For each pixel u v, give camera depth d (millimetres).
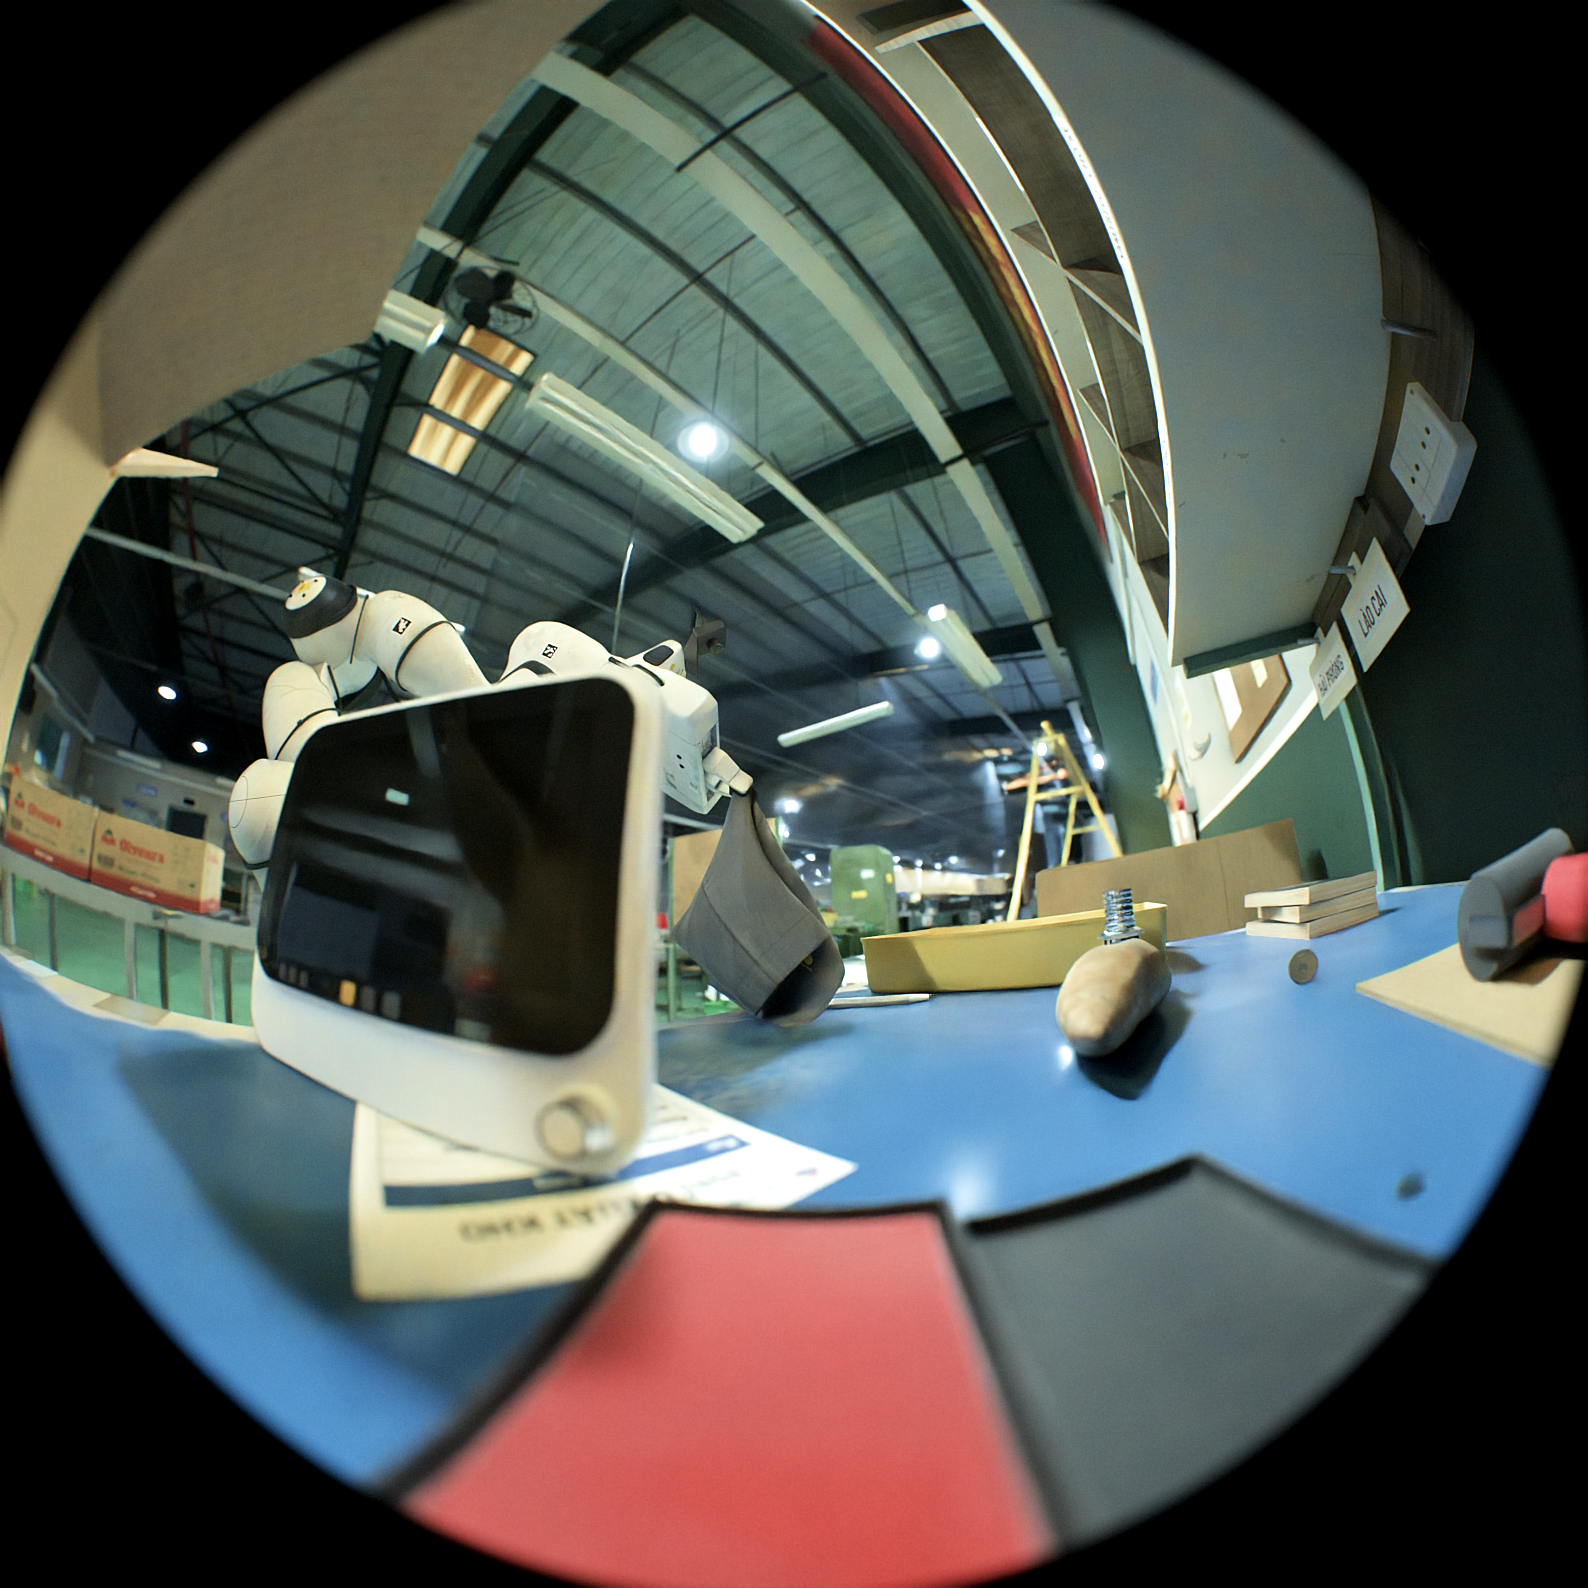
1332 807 539
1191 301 146
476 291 1517
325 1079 127
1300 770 680
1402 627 246
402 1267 50
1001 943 464
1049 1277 56
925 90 146
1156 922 375
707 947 406
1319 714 548
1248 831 732
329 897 156
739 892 413
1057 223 204
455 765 175
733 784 469
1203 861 772
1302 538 306
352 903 154
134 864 634
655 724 177
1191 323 161
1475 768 139
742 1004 397
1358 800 435
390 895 154
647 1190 115
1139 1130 111
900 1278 59
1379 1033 78
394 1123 121
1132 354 313
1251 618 464
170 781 5210
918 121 636
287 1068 127
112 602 3331
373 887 156
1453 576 126
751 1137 160
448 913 149
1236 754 1149
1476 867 133
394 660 491
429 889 154
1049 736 4395
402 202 57
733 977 393
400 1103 124
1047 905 972
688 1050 299
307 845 169
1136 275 146
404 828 166
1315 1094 75
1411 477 126
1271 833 681
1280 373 159
